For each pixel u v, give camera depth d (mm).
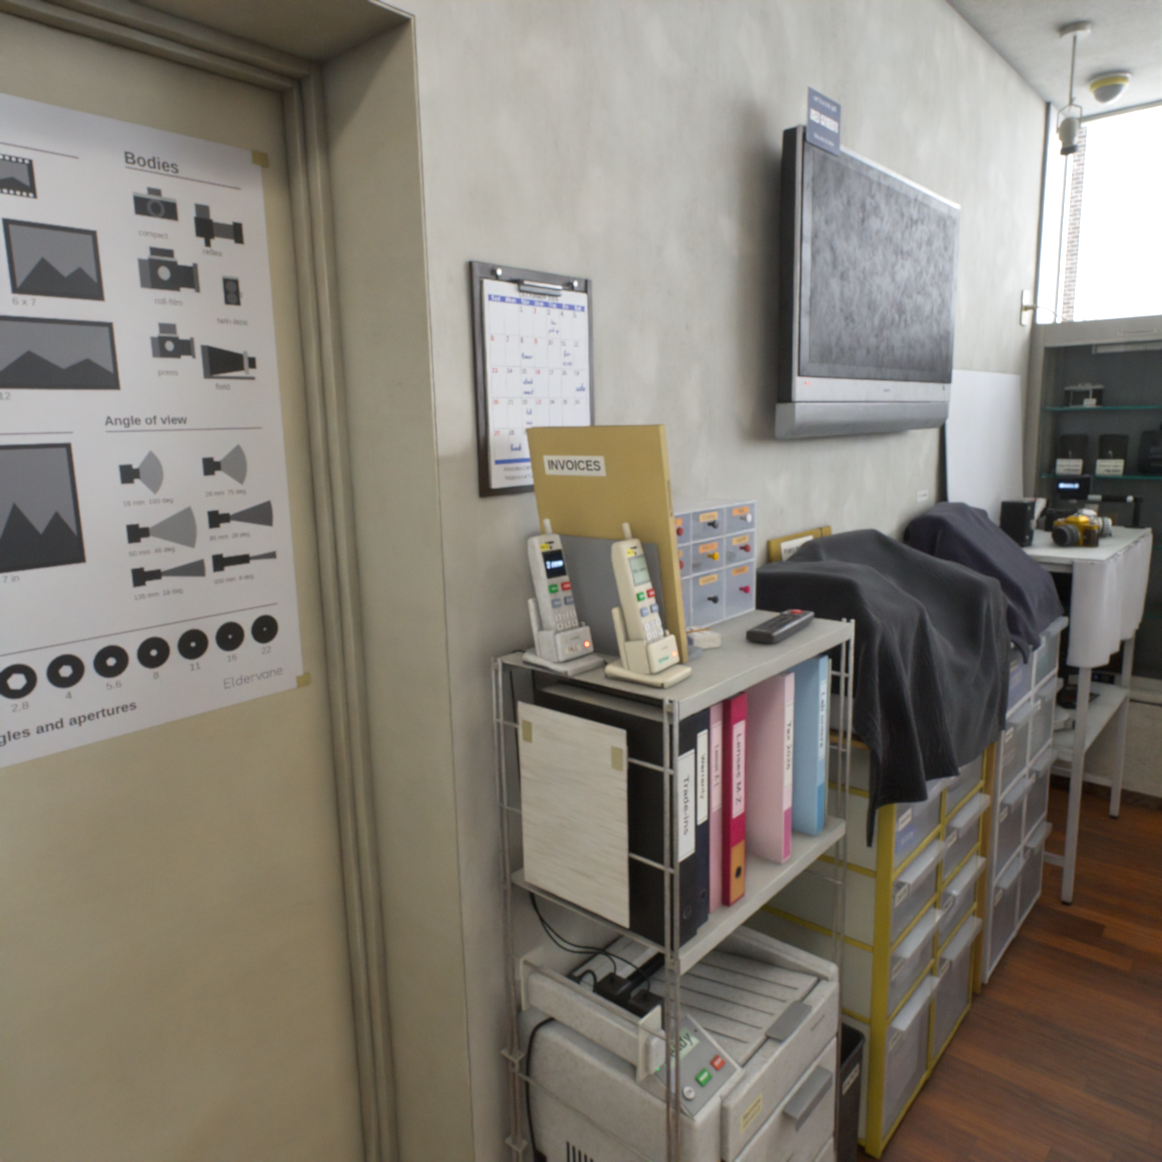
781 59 1716
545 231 1268
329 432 1277
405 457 1196
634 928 1143
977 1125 1826
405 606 1247
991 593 1970
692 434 1607
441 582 1185
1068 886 2613
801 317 1675
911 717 1500
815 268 1697
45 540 1042
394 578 1254
